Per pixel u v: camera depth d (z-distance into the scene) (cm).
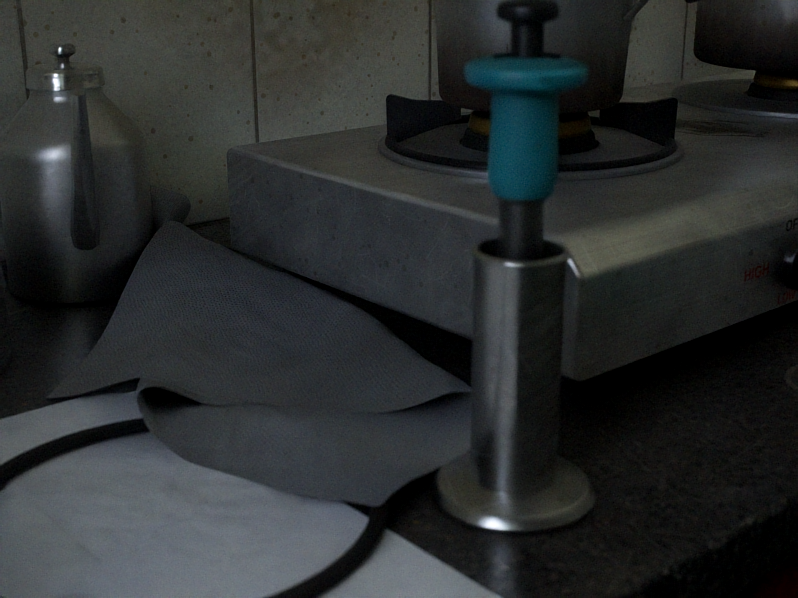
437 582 44.7
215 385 62.7
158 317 70.8
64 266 76.0
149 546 47.3
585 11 69.4
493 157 46.2
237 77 96.0
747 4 90.0
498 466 49.4
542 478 49.7
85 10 86.0
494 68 43.9
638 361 67.0
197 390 61.2
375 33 104.2
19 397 62.3
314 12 99.4
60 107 74.9
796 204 68.0
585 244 57.2
